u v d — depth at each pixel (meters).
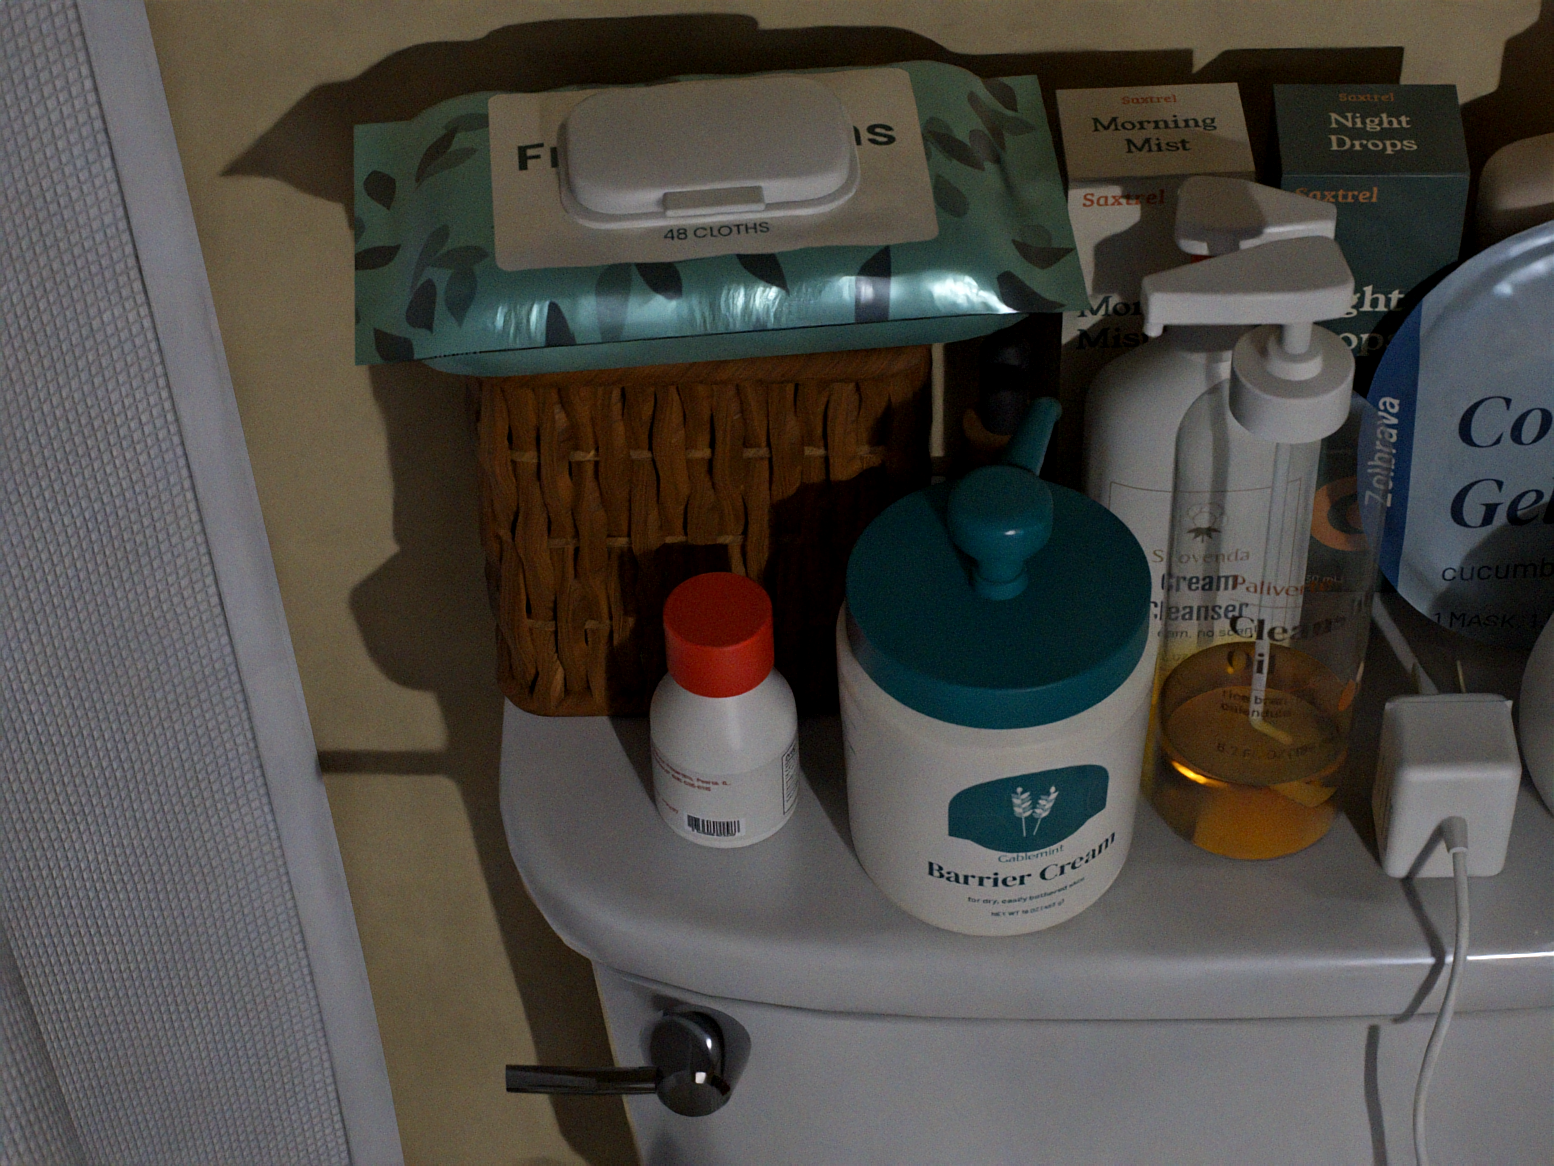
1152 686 1.000
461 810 1.324
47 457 1.115
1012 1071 1.098
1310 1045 1.086
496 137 1.010
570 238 0.978
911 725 0.976
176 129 1.095
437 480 1.202
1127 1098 1.108
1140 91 1.043
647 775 1.087
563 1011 1.411
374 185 1.026
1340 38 1.070
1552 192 1.035
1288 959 1.032
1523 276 1.031
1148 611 0.979
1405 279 1.041
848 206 0.983
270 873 1.318
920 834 1.006
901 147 1.002
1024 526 0.956
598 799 1.080
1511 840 1.060
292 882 1.329
